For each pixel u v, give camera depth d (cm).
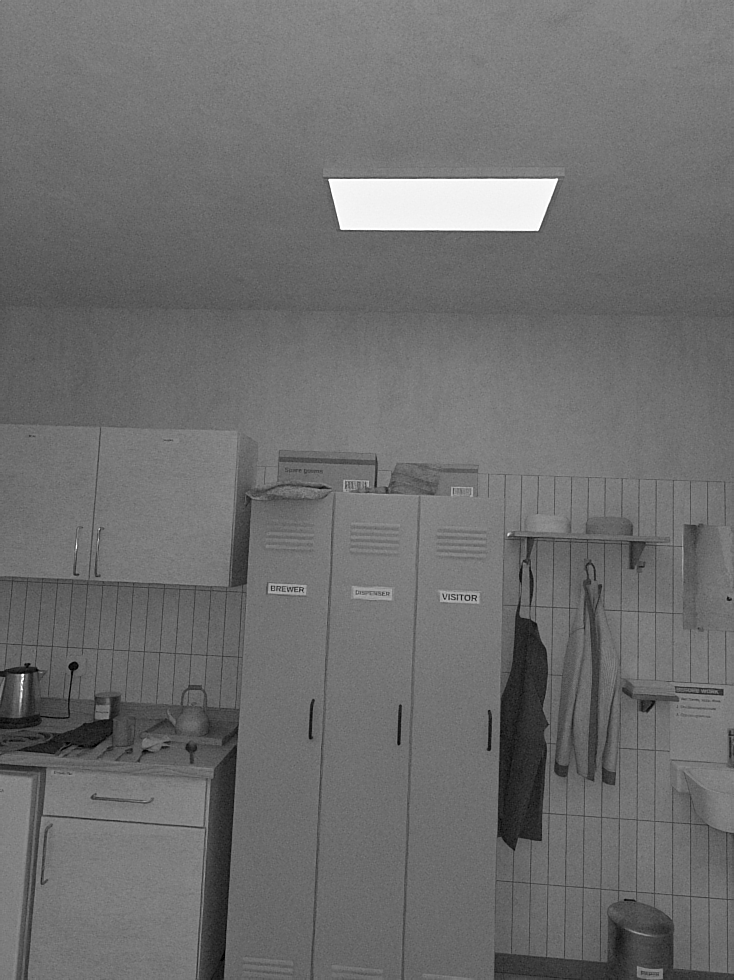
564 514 274.2
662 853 259.5
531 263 233.0
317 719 220.6
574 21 126.0
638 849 260.2
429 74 141.8
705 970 254.5
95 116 161.0
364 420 284.2
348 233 216.3
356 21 128.2
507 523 275.7
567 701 256.1
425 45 133.6
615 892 259.4
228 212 205.7
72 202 203.6
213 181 188.1
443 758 216.4
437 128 160.0
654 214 196.0
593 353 279.5
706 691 263.1
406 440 282.0
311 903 215.3
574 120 154.9
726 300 258.9
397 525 224.3
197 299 282.4
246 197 196.2
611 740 252.2
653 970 228.4
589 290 254.8
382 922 213.1
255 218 208.8
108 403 293.5
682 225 201.8
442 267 239.5
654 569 269.5
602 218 199.6
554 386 279.4
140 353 294.6
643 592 269.0
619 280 244.3
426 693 218.7
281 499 225.7
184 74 145.0
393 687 219.7
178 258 241.4
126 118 161.2
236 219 210.0
